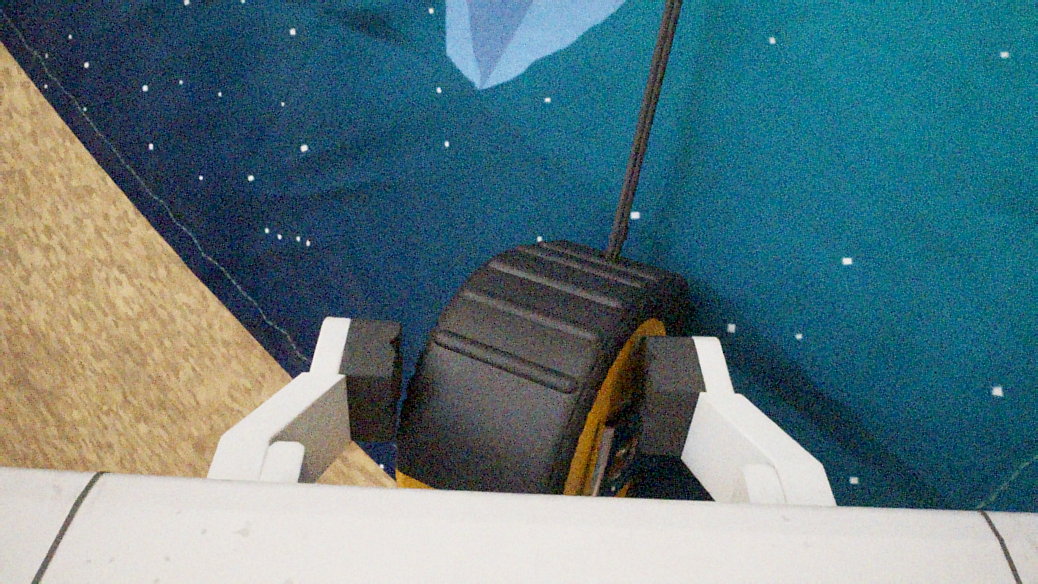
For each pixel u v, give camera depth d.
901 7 0.175
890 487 0.186
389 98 0.236
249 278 0.269
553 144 0.214
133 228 0.294
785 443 0.142
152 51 0.277
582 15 0.207
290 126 0.253
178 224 0.281
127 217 0.295
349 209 0.247
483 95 0.221
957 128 0.172
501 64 0.218
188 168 0.275
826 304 0.189
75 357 0.318
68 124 0.301
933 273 0.178
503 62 0.218
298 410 0.141
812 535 0.118
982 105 0.170
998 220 0.171
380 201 0.241
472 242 0.229
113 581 0.105
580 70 0.209
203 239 0.276
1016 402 0.173
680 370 0.156
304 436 0.144
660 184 0.203
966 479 0.179
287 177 0.256
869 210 0.182
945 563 0.115
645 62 0.201
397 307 0.243
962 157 0.173
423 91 0.230
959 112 0.172
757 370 0.197
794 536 0.117
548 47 0.212
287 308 0.263
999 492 0.177
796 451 0.140
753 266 0.195
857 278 0.185
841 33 0.180
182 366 0.291
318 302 0.257
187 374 0.290
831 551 0.116
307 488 0.120
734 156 0.194
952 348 0.178
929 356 0.180
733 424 0.145
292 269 0.260
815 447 0.193
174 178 0.279
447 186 0.230
